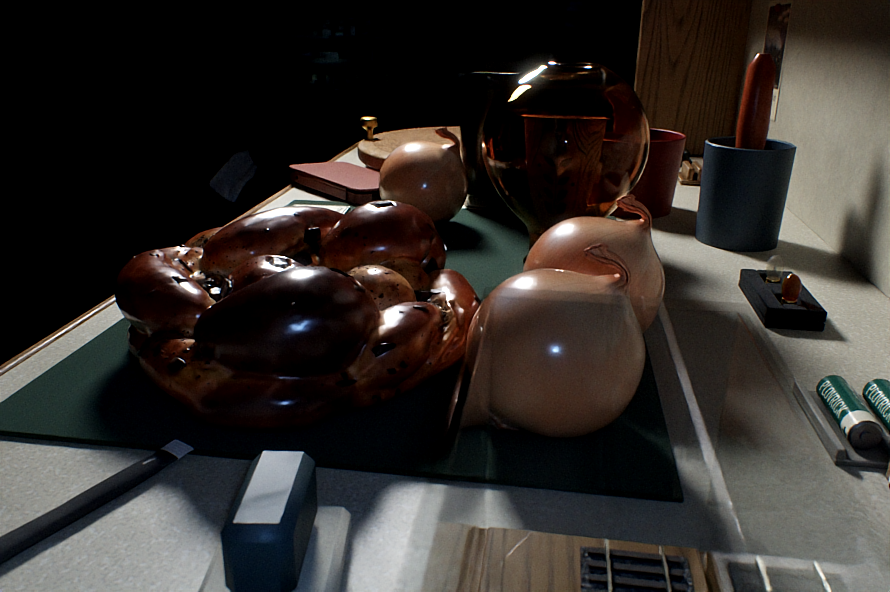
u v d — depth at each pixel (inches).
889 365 17.17
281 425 13.23
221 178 140.51
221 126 137.41
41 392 15.07
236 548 9.02
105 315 19.15
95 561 10.70
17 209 109.64
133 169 120.65
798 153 30.04
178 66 161.21
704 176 25.64
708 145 25.24
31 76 114.46
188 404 13.47
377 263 16.86
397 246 16.88
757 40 37.58
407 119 243.99
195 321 14.55
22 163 113.78
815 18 29.08
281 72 228.58
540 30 229.14
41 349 17.33
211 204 168.30
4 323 103.99
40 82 116.53
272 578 9.16
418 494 12.30
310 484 10.26
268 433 13.76
